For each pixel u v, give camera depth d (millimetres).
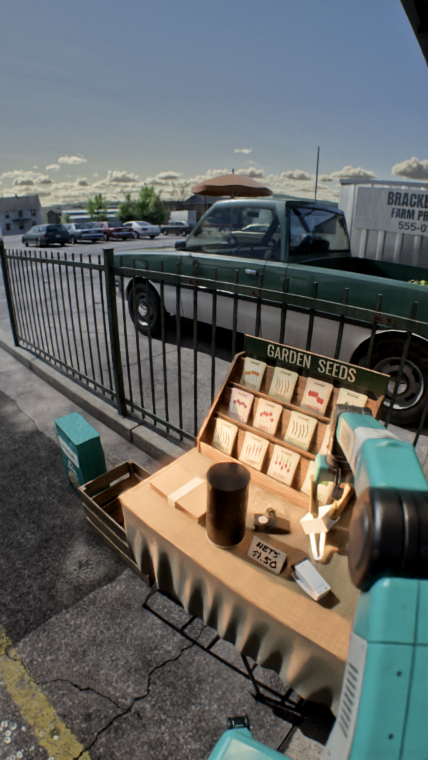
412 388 2513
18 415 2657
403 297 2342
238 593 683
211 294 3544
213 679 1037
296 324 3002
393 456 368
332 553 772
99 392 2823
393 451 377
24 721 819
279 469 974
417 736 176
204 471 1057
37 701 891
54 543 1570
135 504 915
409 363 2486
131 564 1448
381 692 200
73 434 1665
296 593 676
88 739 805
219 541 785
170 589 907
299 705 942
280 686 1010
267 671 1065
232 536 776
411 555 245
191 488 948
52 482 1982
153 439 2247
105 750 780
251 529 848
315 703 935
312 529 806
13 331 3711
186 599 836
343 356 2829
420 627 221
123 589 1377
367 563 257
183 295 3836
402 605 233
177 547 791
